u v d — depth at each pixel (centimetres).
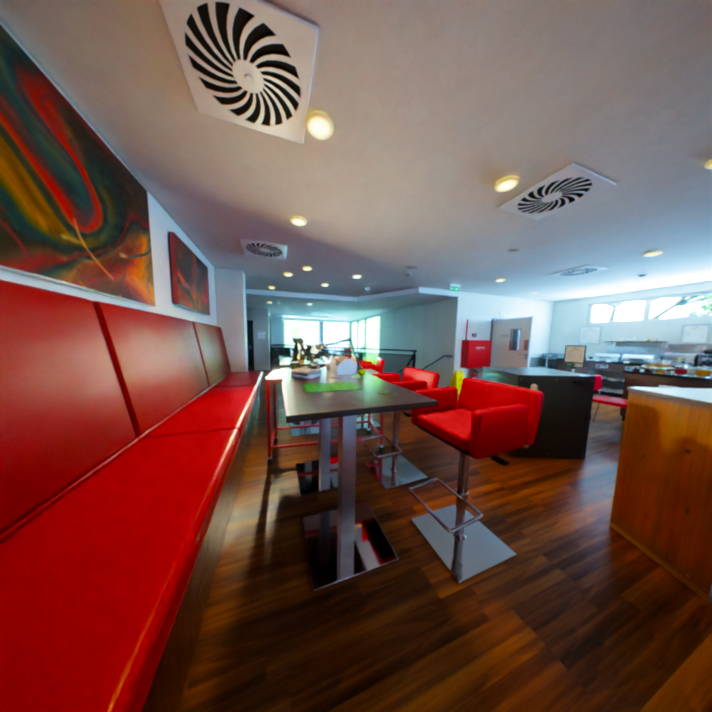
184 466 95.0
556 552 121.1
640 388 126.5
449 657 80.3
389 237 248.8
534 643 84.4
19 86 82.2
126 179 141.0
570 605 96.7
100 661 37.6
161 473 89.9
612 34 83.1
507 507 153.6
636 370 314.9
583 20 79.6
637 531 125.0
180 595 53.0
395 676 75.6
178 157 142.2
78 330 96.7
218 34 83.7
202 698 70.5
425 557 117.4
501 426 98.2
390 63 92.6
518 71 94.8
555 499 162.0
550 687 73.7
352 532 125.1
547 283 433.9
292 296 543.2
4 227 76.9
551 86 100.2
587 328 560.7
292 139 127.3
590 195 172.3
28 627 42.1
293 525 136.5
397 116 114.5
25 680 35.5
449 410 138.5
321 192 174.2
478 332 543.9
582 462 212.7
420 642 84.3
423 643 84.0
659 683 74.8
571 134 123.1
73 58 92.3
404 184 164.2
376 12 78.3
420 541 126.7
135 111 113.6
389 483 176.1
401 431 280.1
